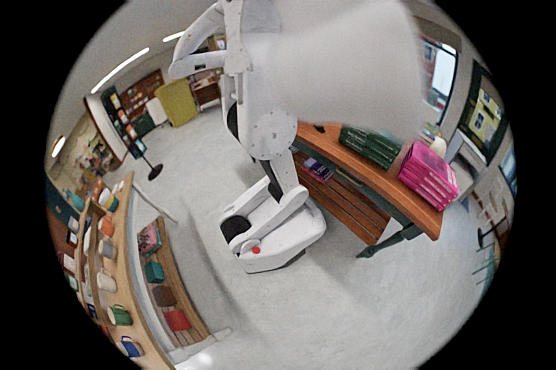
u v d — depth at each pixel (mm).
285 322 586
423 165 275
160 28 788
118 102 743
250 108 250
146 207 1305
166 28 936
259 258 630
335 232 1011
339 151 504
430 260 593
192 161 1808
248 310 657
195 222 1161
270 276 837
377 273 718
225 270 870
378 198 471
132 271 278
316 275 810
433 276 471
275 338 492
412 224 342
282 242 660
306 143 584
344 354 296
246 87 216
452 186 197
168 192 1449
